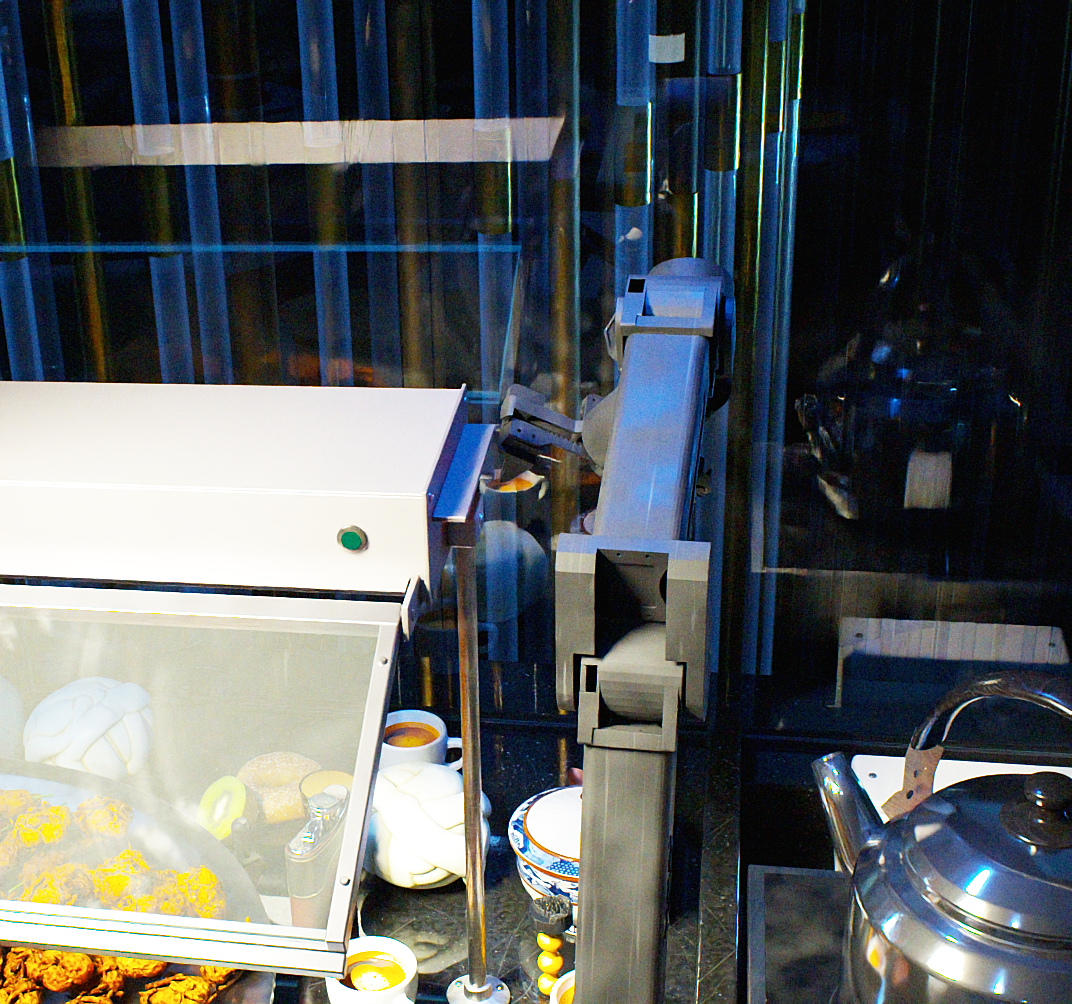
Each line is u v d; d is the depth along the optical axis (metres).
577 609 1.046
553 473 1.914
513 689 1.766
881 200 4.121
